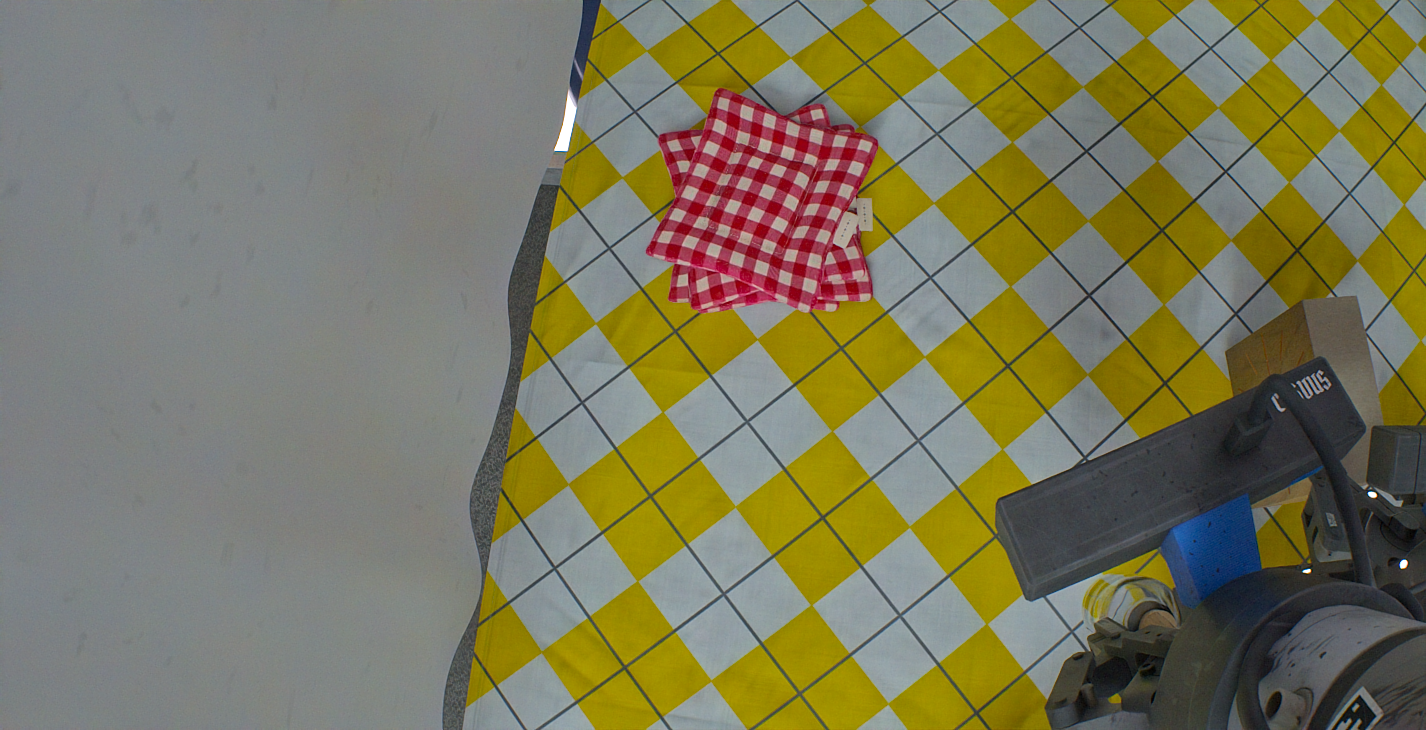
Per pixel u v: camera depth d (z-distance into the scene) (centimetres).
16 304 23.7
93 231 26.5
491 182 61.3
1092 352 60.7
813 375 63.2
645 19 73.4
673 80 71.3
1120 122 65.0
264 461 38.1
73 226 25.6
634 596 60.8
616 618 60.6
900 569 58.8
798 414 62.6
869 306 64.0
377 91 44.4
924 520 59.5
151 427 30.3
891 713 56.3
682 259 62.1
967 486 59.6
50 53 22.7
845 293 62.2
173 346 31.8
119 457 28.0
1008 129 66.2
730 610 59.7
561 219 69.3
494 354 63.5
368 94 43.6
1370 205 60.1
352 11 40.3
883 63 69.1
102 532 26.6
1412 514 39.1
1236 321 59.6
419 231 50.8
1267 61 64.7
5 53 21.0
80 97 24.4
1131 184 63.6
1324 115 62.7
